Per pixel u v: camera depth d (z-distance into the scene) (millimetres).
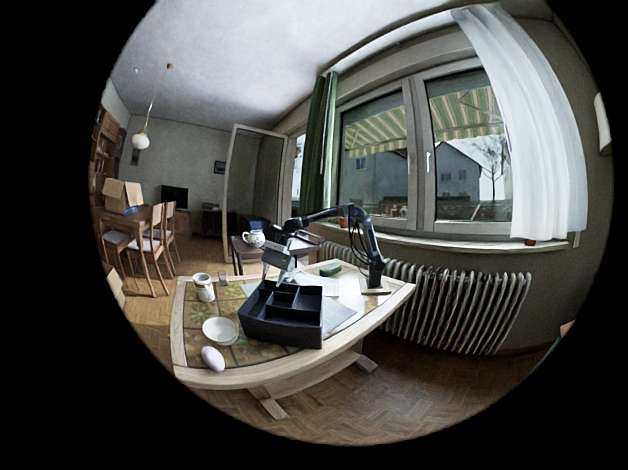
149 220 619
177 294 251
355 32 1082
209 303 321
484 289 494
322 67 1577
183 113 1916
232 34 840
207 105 1942
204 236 2534
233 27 762
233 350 176
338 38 1158
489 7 371
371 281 683
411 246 962
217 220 2875
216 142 2956
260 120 2834
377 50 1224
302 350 268
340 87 1674
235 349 184
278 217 2438
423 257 892
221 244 2422
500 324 361
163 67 670
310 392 303
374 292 632
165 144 1902
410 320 715
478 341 384
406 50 1102
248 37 955
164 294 486
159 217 796
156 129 1640
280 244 579
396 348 715
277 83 1799
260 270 1855
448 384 245
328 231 1535
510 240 595
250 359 173
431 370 421
